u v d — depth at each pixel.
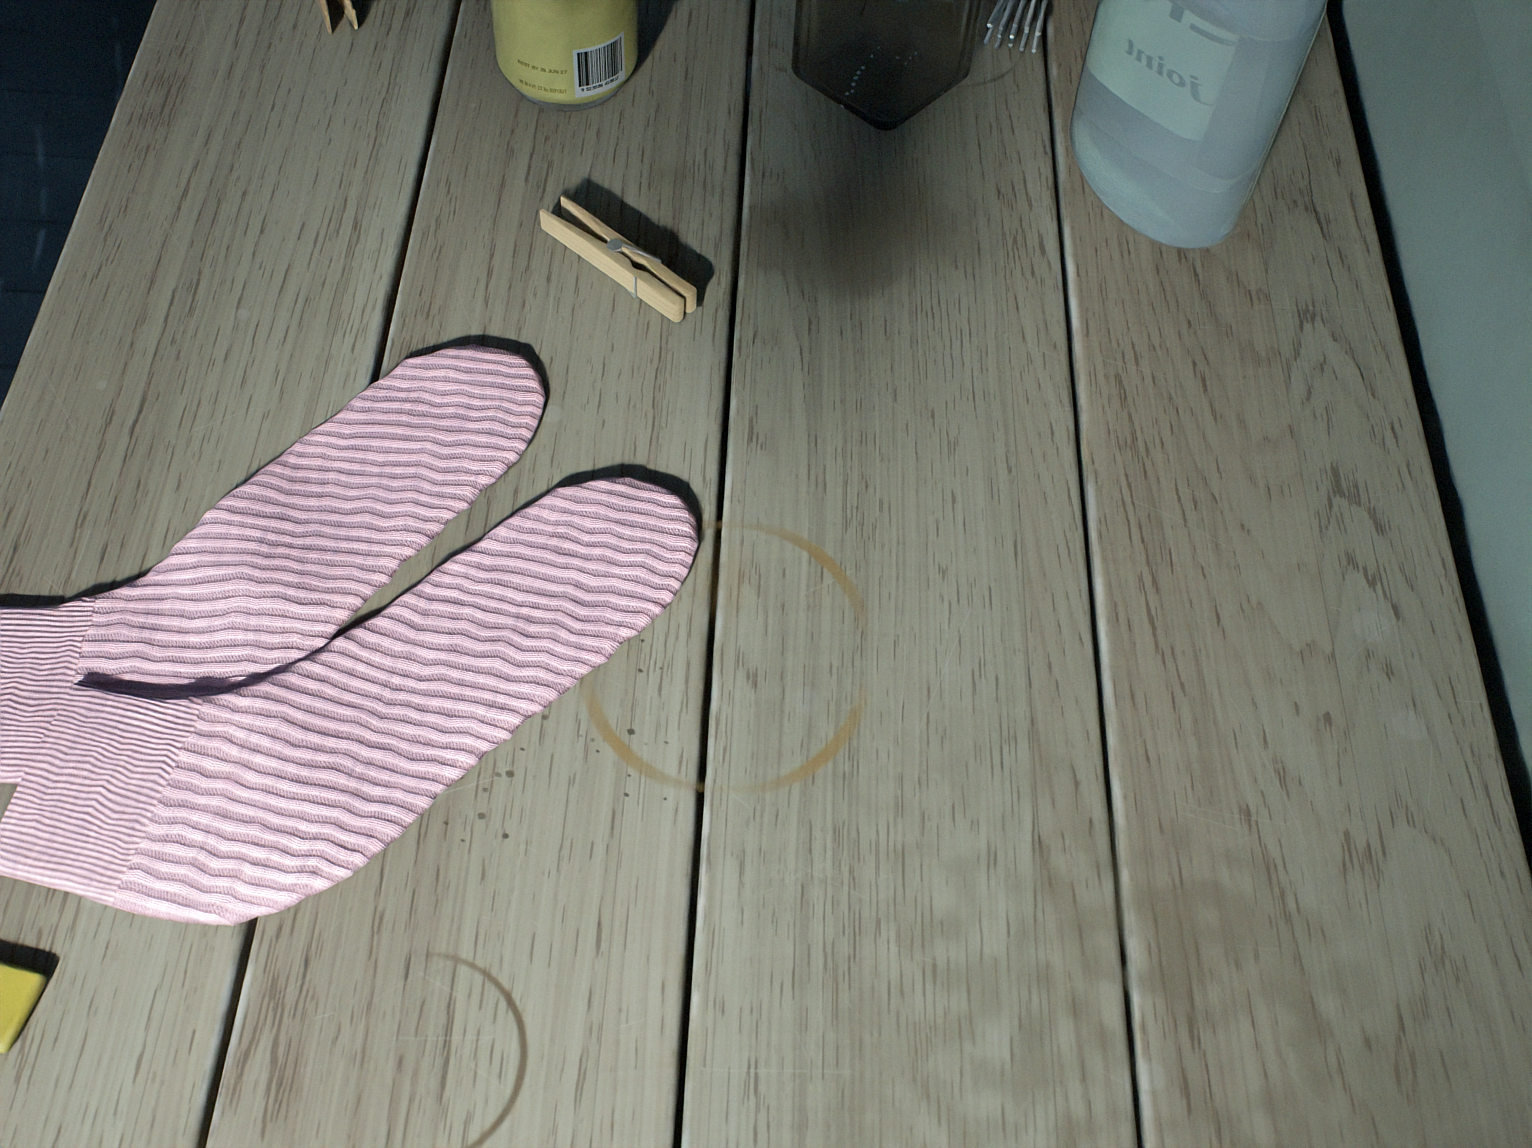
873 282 0.646
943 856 0.510
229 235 0.646
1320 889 0.509
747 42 0.726
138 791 0.503
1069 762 0.531
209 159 0.669
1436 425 0.646
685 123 0.693
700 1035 0.476
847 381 0.617
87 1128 0.455
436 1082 0.466
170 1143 0.454
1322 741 0.539
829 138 0.691
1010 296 0.645
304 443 0.584
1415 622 0.566
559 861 0.505
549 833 0.510
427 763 0.515
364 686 0.529
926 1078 0.472
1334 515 0.591
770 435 0.601
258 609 0.540
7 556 0.559
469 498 0.574
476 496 0.577
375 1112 0.460
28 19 1.859
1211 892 0.507
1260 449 0.606
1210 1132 0.466
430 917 0.493
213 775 0.507
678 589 0.558
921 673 0.547
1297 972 0.494
